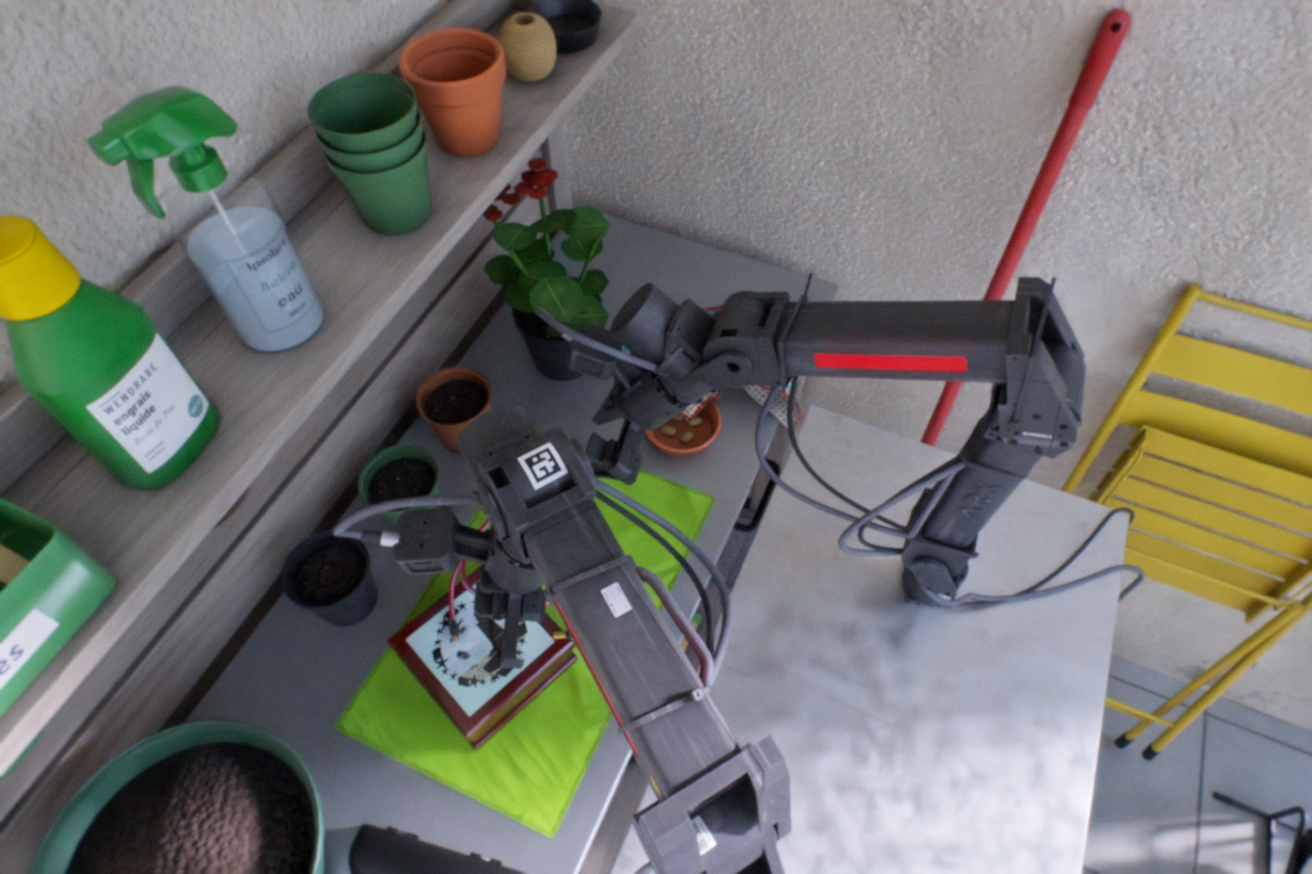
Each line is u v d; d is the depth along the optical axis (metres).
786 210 1.238
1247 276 1.021
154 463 0.600
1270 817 1.592
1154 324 1.127
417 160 0.727
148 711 0.821
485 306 1.180
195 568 0.814
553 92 0.915
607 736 0.850
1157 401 1.157
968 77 0.977
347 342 0.705
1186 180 0.964
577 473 0.549
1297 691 1.617
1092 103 0.912
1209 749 1.677
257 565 0.902
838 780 0.850
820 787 0.846
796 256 1.299
